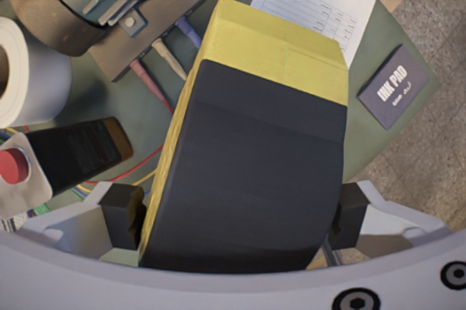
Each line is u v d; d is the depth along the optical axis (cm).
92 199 7.9
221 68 7.8
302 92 8.2
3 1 44.6
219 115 7.3
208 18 39.8
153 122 40.0
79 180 26.0
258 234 6.5
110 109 40.8
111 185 8.9
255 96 7.7
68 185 24.0
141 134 40.1
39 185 21.5
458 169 108.7
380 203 7.4
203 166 6.6
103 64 38.5
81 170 26.9
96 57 38.6
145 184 39.8
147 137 40.0
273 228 6.6
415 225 5.9
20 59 31.5
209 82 7.6
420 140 112.6
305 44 9.1
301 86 8.2
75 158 27.1
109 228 7.9
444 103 111.8
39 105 35.1
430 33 114.1
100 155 31.8
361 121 36.9
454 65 111.8
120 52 38.3
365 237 7.4
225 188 6.6
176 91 39.8
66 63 40.4
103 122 36.7
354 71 37.4
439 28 113.5
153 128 40.0
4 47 32.0
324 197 7.0
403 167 113.0
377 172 114.5
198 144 6.8
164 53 38.0
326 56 9.1
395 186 113.0
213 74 7.7
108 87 41.0
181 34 40.1
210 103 7.4
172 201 6.3
